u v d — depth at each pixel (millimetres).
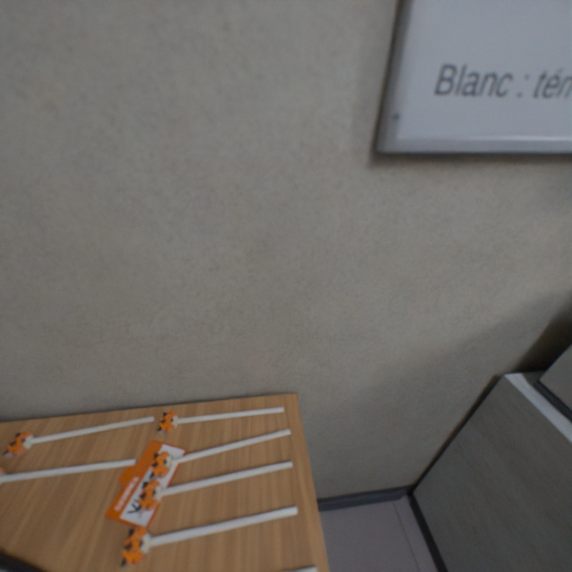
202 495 330
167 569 275
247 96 230
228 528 299
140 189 262
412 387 531
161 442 380
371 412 568
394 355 464
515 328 462
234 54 213
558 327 475
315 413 542
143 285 324
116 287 321
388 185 290
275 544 292
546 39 221
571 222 348
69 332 351
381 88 239
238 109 235
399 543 818
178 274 321
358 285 365
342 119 249
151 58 209
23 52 198
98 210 268
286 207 290
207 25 202
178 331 373
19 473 348
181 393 453
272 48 214
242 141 249
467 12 205
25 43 196
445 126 249
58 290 314
